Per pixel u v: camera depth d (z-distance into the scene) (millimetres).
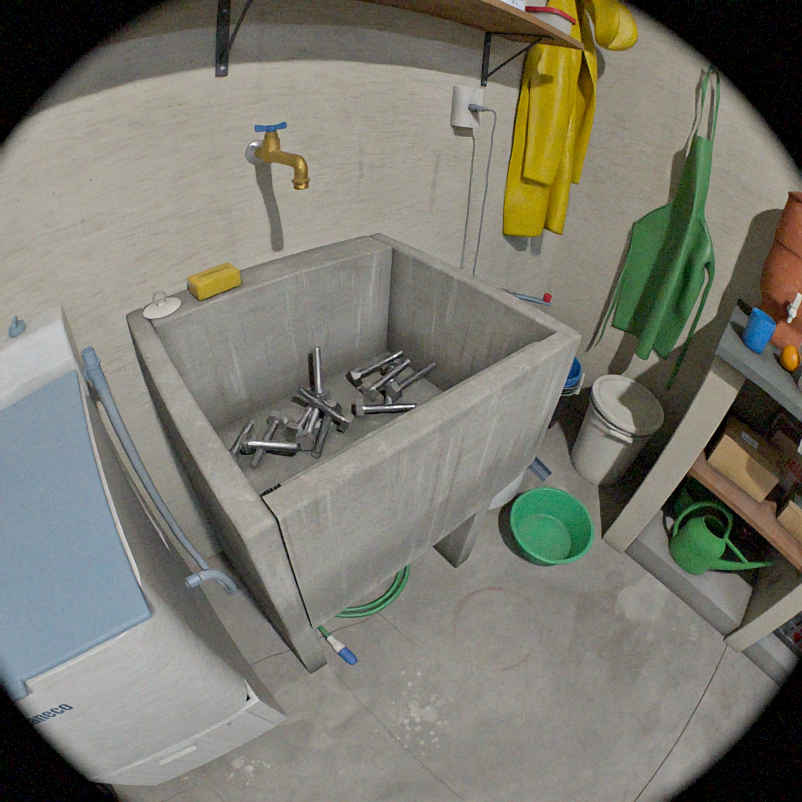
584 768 762
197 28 412
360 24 578
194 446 449
